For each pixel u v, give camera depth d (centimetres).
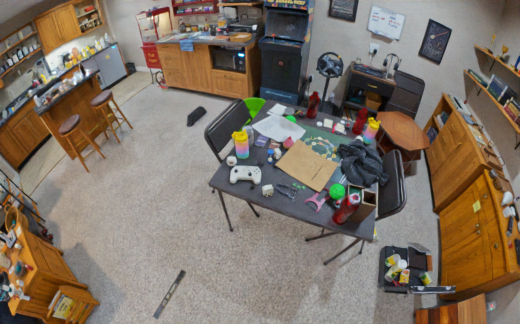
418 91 181.2
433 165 169.0
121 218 154.8
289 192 94.1
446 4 102.2
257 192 94.5
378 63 196.6
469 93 145.7
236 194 94.3
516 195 60.5
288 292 117.5
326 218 83.8
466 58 124.4
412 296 99.2
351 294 111.4
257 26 208.6
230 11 228.8
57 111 166.0
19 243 68.1
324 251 137.1
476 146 102.1
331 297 112.0
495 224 61.3
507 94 71.0
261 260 135.0
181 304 110.0
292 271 128.2
